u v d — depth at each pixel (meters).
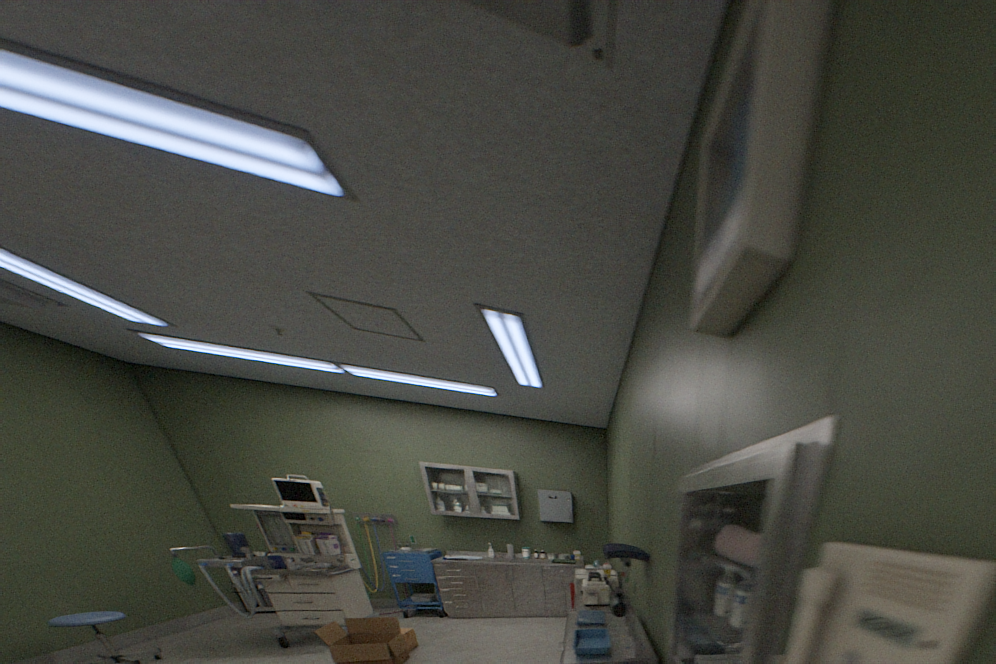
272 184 1.254
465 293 1.829
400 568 4.302
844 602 0.452
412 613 4.782
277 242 1.550
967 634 0.320
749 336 0.716
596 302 1.824
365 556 4.411
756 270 0.590
